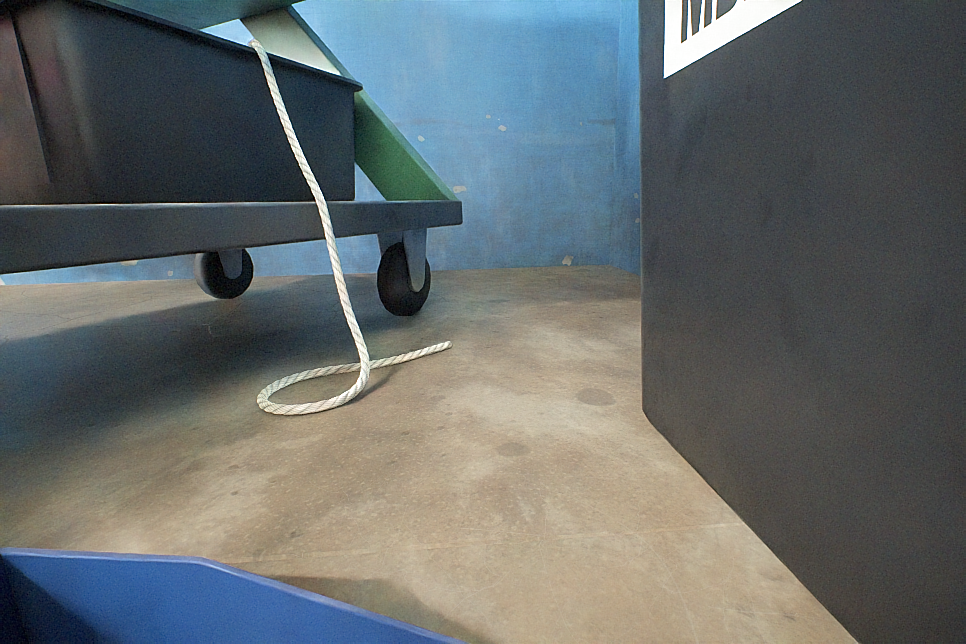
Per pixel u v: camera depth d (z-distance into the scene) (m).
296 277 1.083
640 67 0.296
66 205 0.267
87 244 0.275
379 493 0.263
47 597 0.149
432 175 0.672
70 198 0.401
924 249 0.129
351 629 0.152
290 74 0.529
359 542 0.225
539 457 0.296
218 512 0.250
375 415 0.361
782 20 0.174
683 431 0.281
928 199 0.127
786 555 0.198
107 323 0.681
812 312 0.172
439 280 0.991
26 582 0.147
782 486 0.197
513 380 0.425
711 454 0.251
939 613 0.134
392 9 1.001
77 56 0.358
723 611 0.183
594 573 0.203
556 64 1.050
